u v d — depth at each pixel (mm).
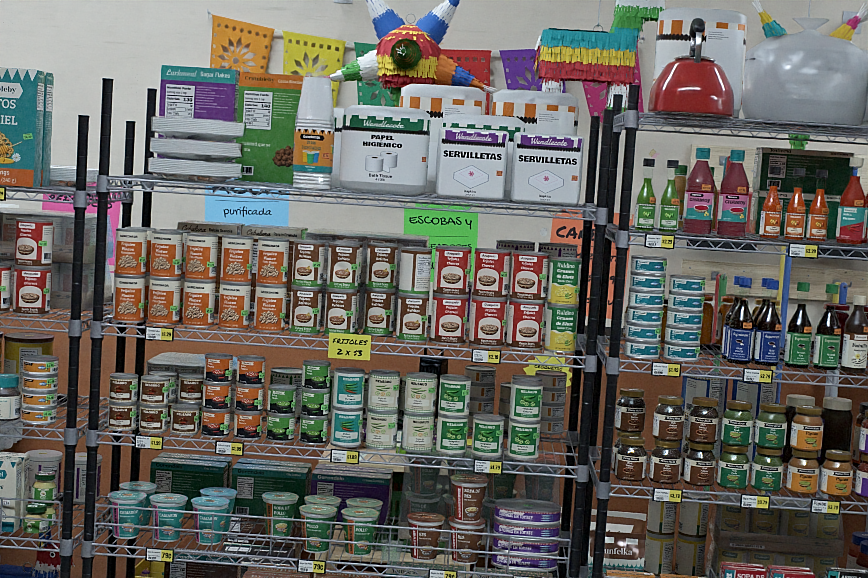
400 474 5195
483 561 5325
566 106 3549
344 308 3302
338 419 3329
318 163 3273
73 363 3330
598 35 4134
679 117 3510
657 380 5234
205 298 3319
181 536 5369
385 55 4155
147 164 3708
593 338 3270
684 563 3672
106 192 3292
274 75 3612
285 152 3629
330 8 5166
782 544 3557
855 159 3223
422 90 3561
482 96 3575
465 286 3299
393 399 3327
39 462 3710
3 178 3312
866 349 3254
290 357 5288
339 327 3304
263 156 3632
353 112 3272
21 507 3447
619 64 4136
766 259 5176
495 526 3376
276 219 5243
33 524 3393
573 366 3273
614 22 4152
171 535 3401
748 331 3254
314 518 3367
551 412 3651
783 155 3526
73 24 5213
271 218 5243
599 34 4134
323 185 3292
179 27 5196
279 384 3388
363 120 3264
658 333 3275
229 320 3316
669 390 5235
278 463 3740
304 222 5240
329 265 3309
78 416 5345
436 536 3374
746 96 3316
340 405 3324
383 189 3276
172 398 3431
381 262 3366
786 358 3271
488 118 3411
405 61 4065
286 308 3607
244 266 3311
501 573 3663
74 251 3307
